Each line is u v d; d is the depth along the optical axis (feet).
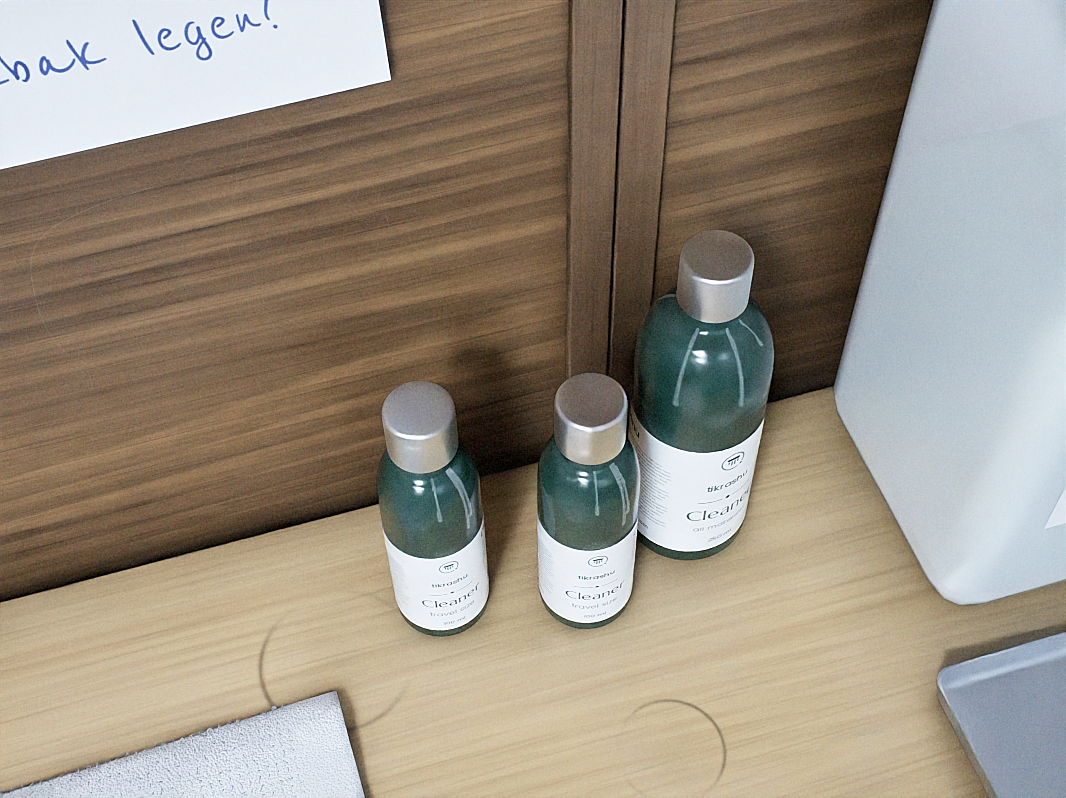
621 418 1.640
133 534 2.041
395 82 1.539
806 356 2.198
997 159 1.516
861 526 2.075
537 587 2.022
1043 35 1.433
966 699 1.902
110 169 1.518
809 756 1.864
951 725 1.887
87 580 2.042
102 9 1.346
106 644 1.980
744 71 1.682
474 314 1.883
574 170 1.708
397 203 1.682
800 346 2.171
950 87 1.576
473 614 1.953
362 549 2.065
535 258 1.831
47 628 1.996
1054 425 1.605
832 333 2.169
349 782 1.834
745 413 1.769
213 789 1.832
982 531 1.805
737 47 1.648
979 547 1.832
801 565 2.037
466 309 1.870
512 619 1.992
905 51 1.736
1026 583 1.928
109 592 2.029
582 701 1.916
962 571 1.888
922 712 1.899
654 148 1.719
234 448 1.955
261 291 1.730
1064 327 1.487
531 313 1.917
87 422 1.823
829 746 1.872
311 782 1.835
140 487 1.961
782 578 2.025
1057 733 1.872
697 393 1.722
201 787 1.830
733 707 1.907
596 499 1.717
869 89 1.770
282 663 1.957
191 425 1.889
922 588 2.011
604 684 1.930
